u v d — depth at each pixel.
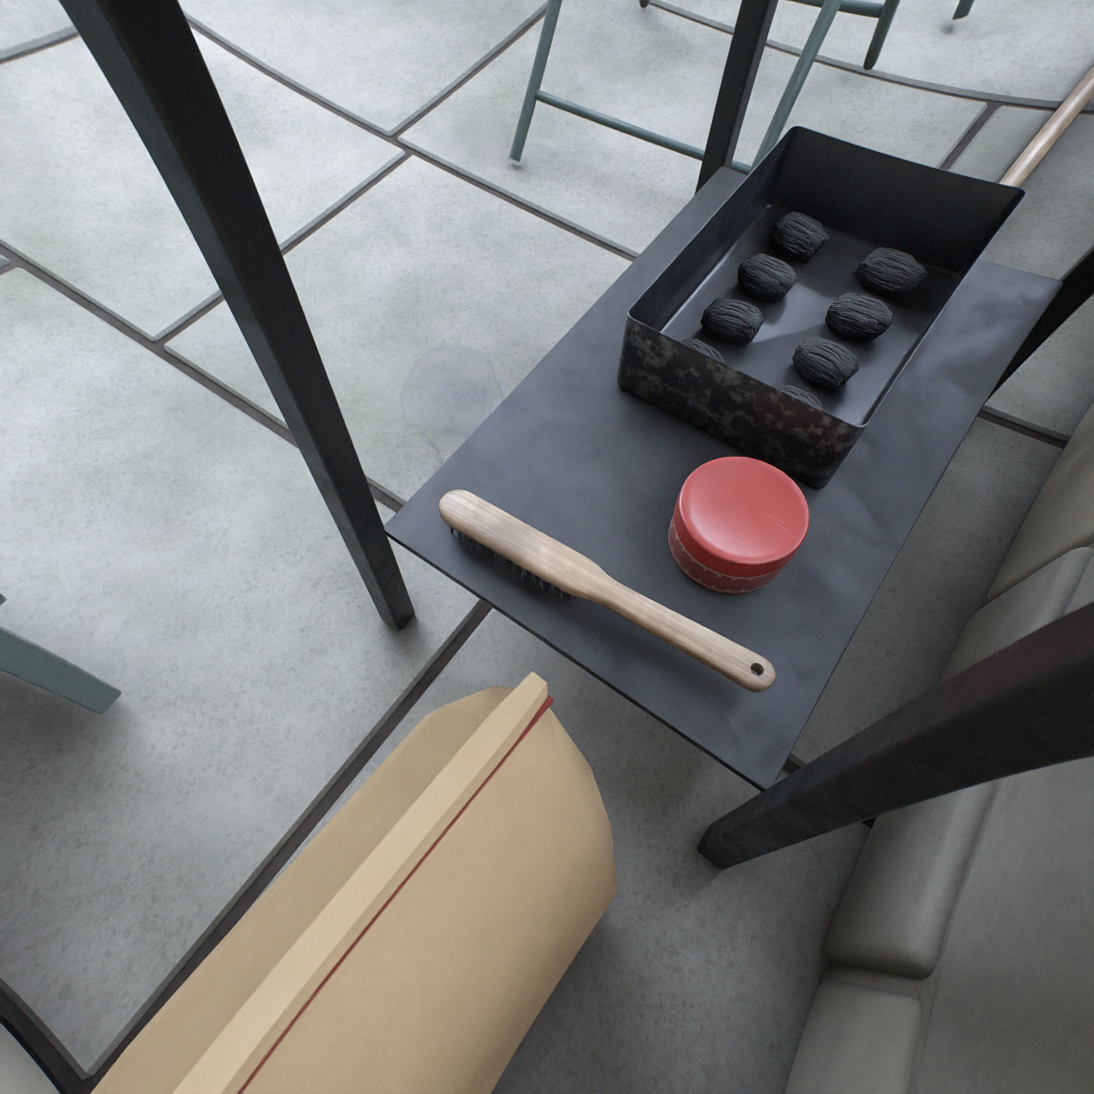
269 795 0.616
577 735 0.639
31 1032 0.553
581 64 1.165
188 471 0.783
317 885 0.262
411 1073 0.256
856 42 1.169
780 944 0.562
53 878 0.590
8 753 0.637
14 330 0.878
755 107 1.106
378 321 0.895
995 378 0.622
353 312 0.902
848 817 0.347
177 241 0.961
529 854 0.276
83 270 0.930
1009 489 0.769
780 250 0.695
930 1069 0.386
